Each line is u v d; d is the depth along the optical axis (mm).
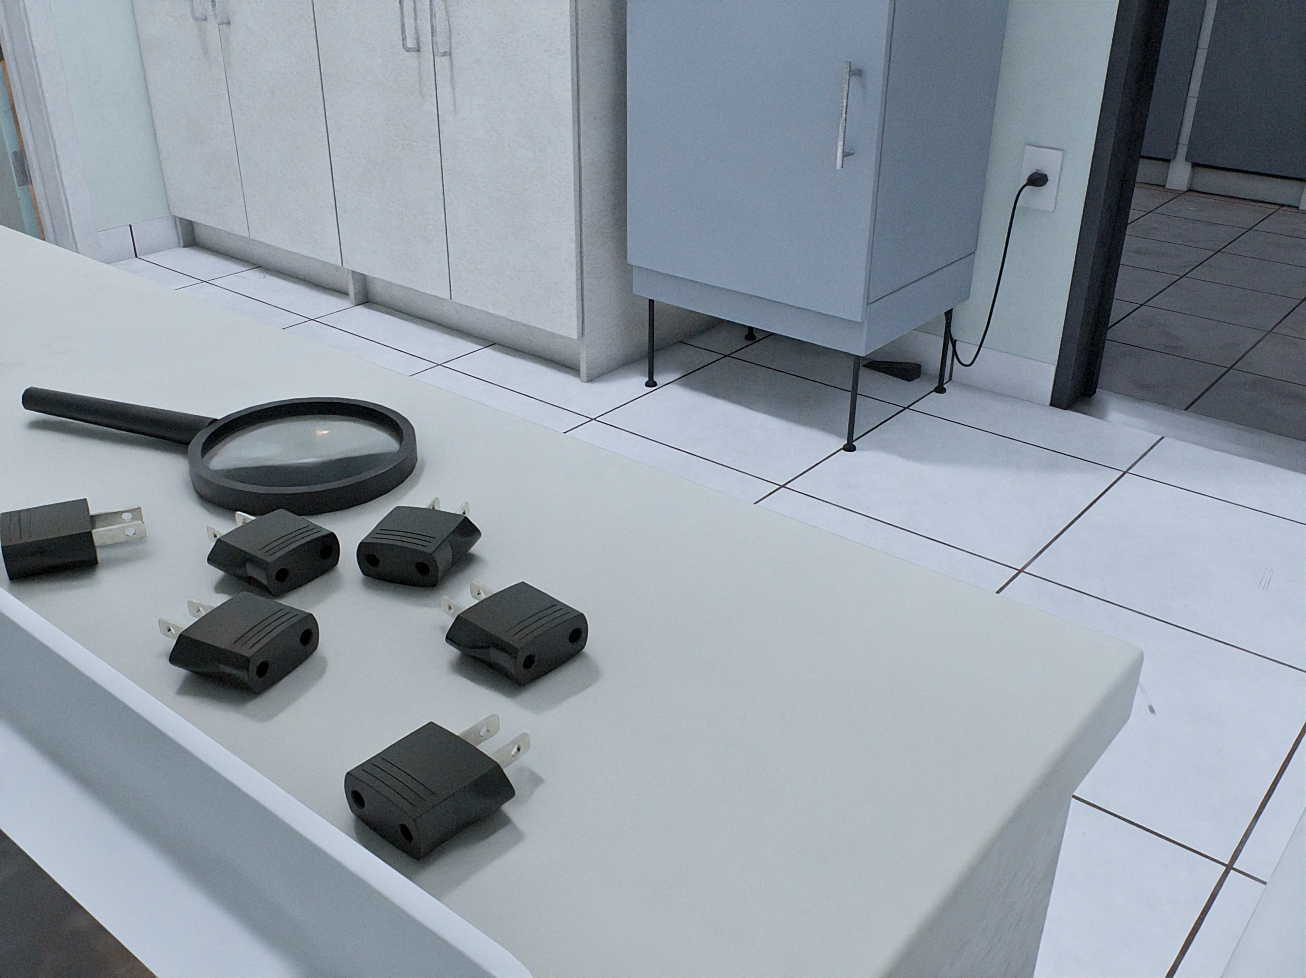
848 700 367
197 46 3035
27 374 590
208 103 3093
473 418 547
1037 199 2358
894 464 2265
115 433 531
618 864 308
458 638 378
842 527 2054
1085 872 1363
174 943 282
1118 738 1569
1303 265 3366
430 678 376
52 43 3038
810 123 2072
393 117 2665
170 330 645
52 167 3155
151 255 3396
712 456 2291
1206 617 1818
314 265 3150
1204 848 1397
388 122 2682
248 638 368
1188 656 1730
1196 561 1961
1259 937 200
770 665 383
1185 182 4079
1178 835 1415
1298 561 1963
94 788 327
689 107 2219
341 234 2934
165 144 3289
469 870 306
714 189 2249
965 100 2203
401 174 2716
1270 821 1436
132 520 452
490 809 314
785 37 2044
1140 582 1904
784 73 2070
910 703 366
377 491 479
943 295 2377
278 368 599
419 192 2699
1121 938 1281
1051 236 2380
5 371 593
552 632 374
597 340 2589
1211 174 4047
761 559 440
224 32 2944
